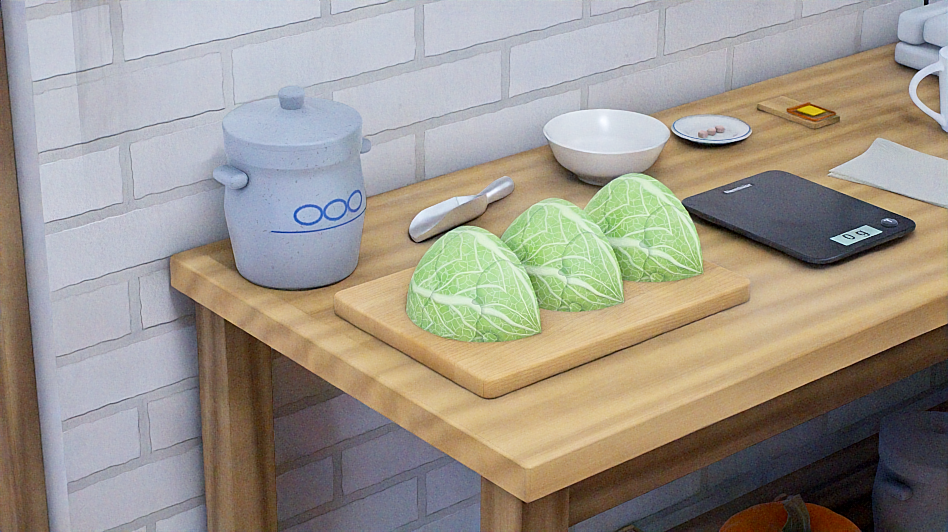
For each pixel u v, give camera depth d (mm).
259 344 2214
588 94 2538
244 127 2062
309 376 2387
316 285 2103
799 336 2012
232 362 2197
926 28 2730
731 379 1925
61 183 2081
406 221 2277
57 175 2075
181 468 2306
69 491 2214
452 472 2599
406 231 2251
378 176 2357
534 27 2441
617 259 2077
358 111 2306
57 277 2115
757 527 2635
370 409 2469
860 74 2759
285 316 2048
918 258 2190
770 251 2205
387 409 1924
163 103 2131
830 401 2113
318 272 2096
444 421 1854
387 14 2288
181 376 2263
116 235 2146
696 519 2918
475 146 2441
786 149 2493
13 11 2012
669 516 2923
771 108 2609
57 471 2219
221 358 2197
